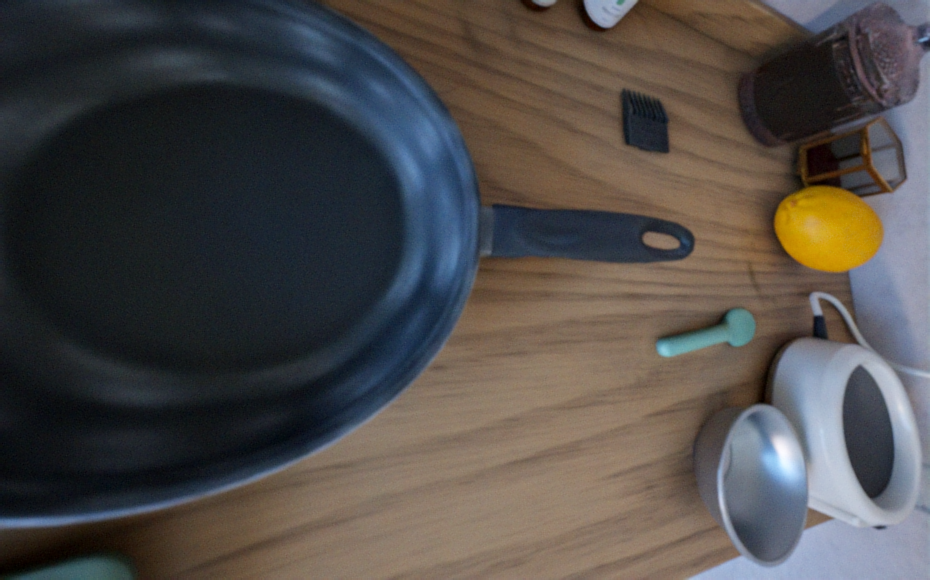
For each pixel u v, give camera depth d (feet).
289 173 0.587
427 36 0.749
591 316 0.830
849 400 1.014
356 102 0.633
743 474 0.929
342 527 0.564
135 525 0.476
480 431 0.679
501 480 0.683
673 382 0.913
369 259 0.625
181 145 0.533
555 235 0.652
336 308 0.591
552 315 0.785
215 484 0.414
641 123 0.967
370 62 0.590
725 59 1.234
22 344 0.439
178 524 0.491
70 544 0.455
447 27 0.773
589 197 0.878
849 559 1.361
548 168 0.836
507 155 0.793
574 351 0.796
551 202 0.826
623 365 0.851
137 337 0.486
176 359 0.498
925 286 1.238
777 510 0.872
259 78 0.583
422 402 0.641
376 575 0.576
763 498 0.898
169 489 0.401
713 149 1.130
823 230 1.037
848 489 0.890
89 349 0.465
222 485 0.415
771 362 1.104
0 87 0.452
